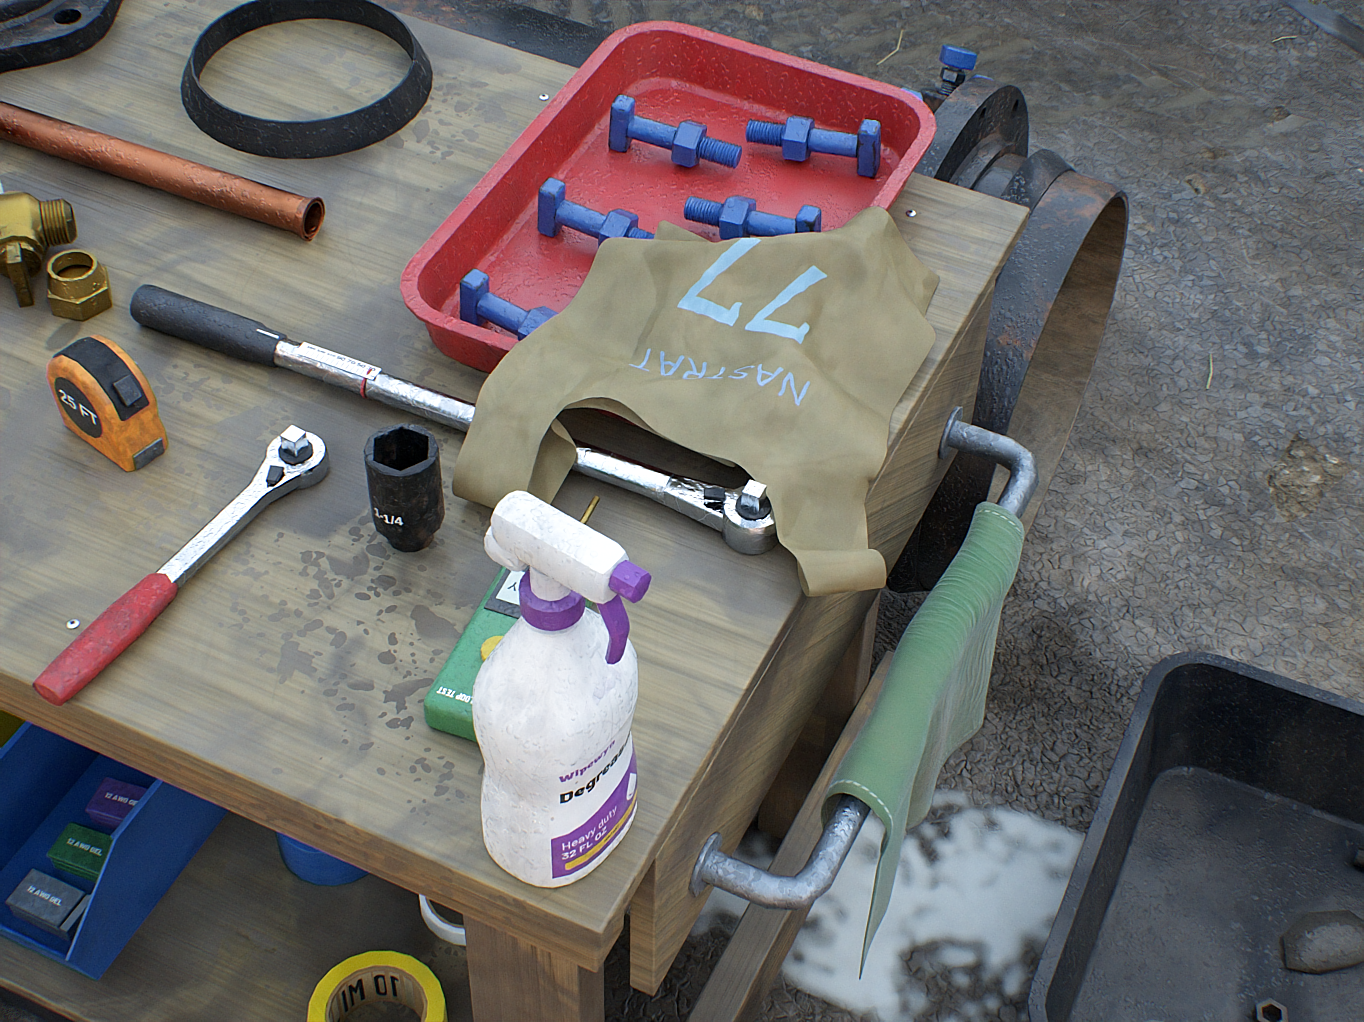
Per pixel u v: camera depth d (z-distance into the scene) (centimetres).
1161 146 298.9
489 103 171.0
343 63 174.2
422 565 137.3
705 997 177.0
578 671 110.1
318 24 177.9
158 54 174.5
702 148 163.0
